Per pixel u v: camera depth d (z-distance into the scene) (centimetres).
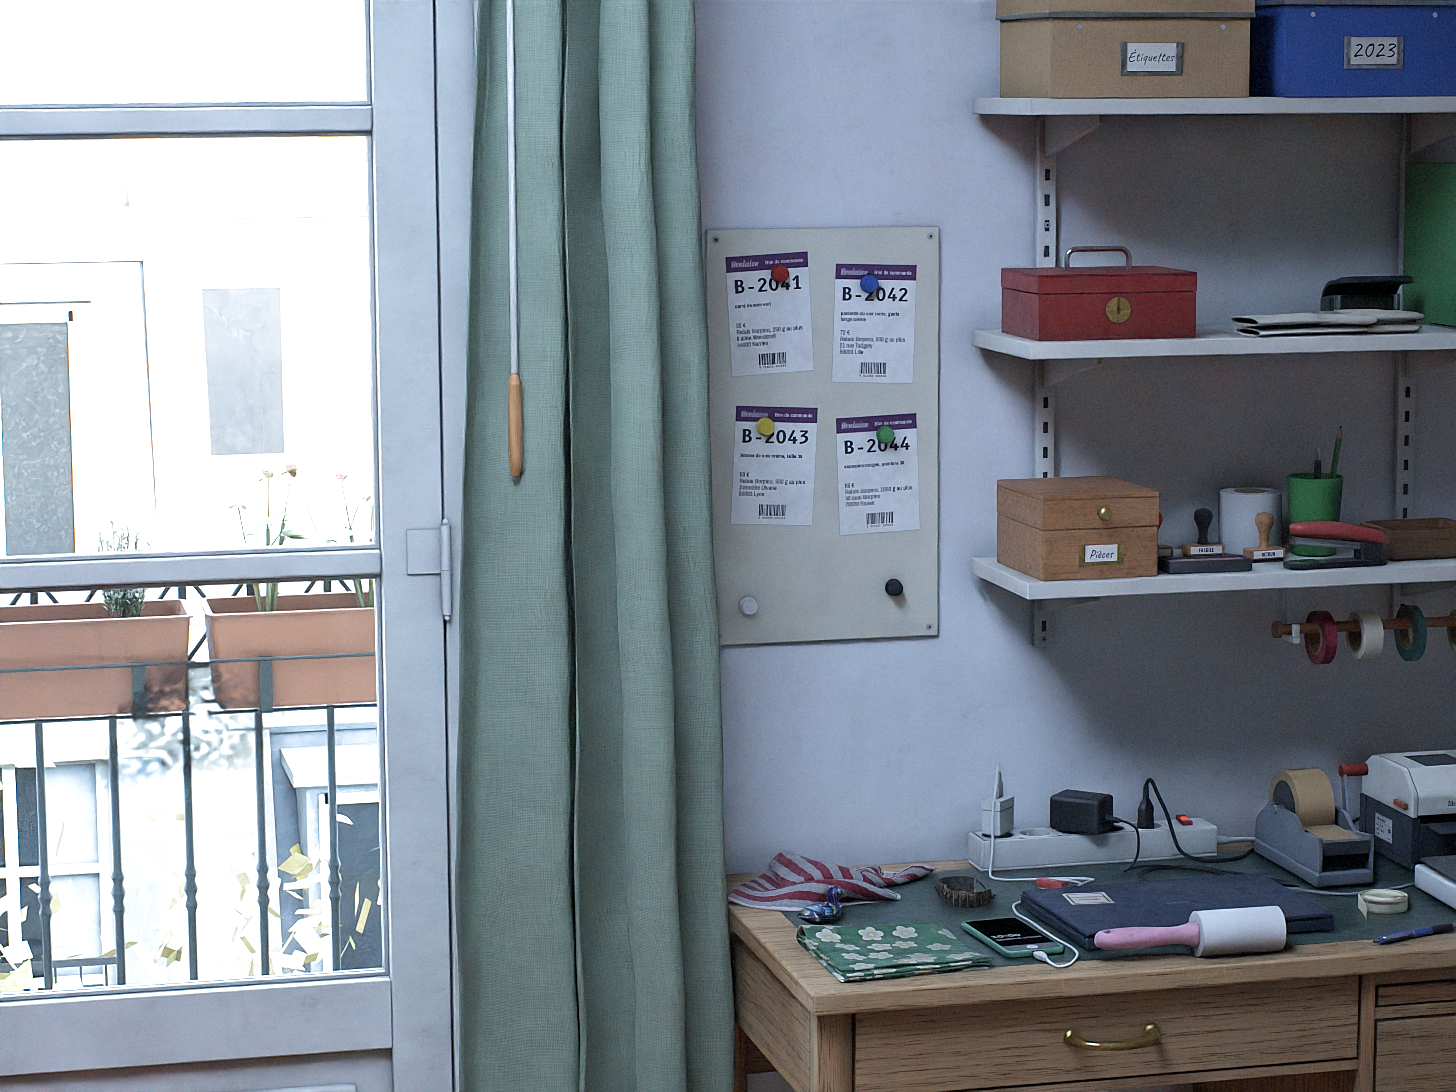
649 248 370.9
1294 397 420.9
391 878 402.0
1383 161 419.4
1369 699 429.2
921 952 368.4
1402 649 411.7
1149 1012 366.5
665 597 377.1
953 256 407.6
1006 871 409.5
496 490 377.0
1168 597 420.6
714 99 397.7
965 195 406.9
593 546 381.3
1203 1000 367.9
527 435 373.8
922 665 413.9
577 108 369.4
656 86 373.1
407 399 394.5
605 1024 389.0
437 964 404.9
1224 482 420.2
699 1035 392.8
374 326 393.9
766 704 409.8
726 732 409.0
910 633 412.3
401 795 400.9
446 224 392.4
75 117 381.4
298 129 387.8
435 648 399.4
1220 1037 369.0
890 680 413.2
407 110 389.7
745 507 405.0
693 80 373.0
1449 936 376.7
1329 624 404.9
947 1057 361.5
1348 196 418.9
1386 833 413.8
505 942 384.2
